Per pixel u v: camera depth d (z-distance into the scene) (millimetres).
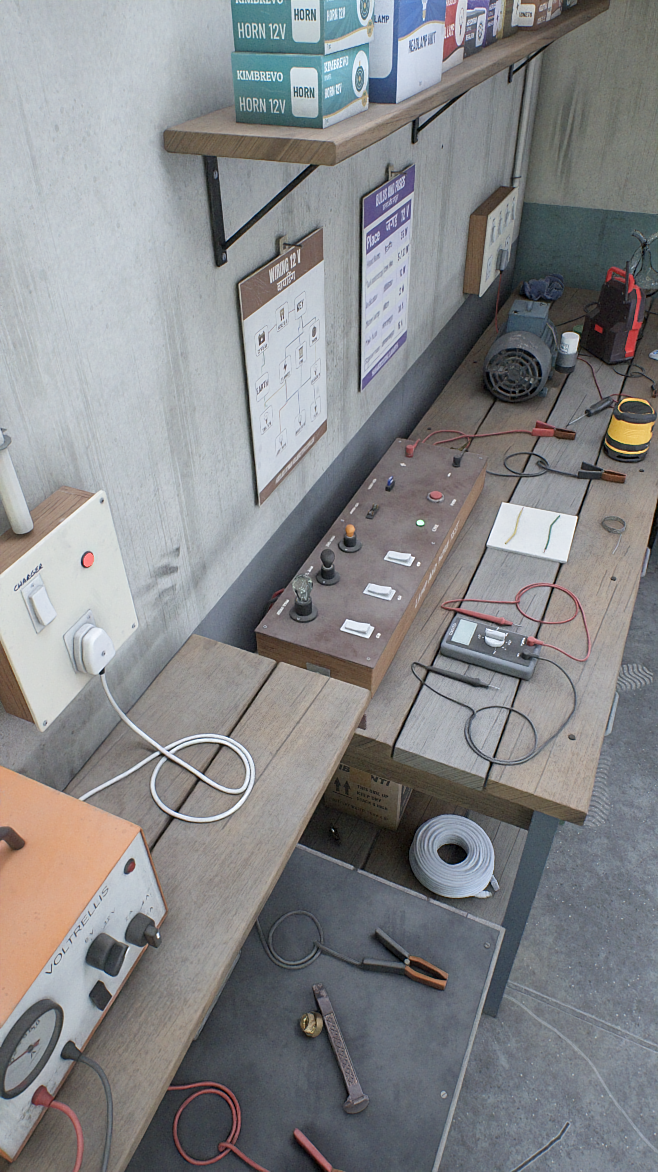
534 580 1390
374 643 1174
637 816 1939
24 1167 602
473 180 1846
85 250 726
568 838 1898
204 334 949
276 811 837
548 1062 1529
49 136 653
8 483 676
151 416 892
